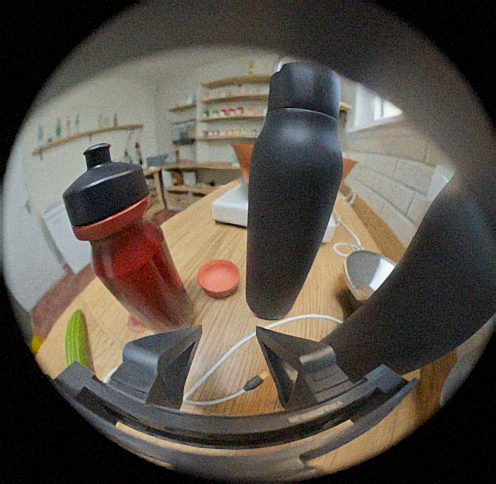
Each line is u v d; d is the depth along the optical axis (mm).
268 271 121
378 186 380
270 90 70
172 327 120
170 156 2323
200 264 256
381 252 305
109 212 55
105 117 1038
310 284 233
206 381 100
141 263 79
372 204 414
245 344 146
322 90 56
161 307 102
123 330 122
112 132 1288
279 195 85
